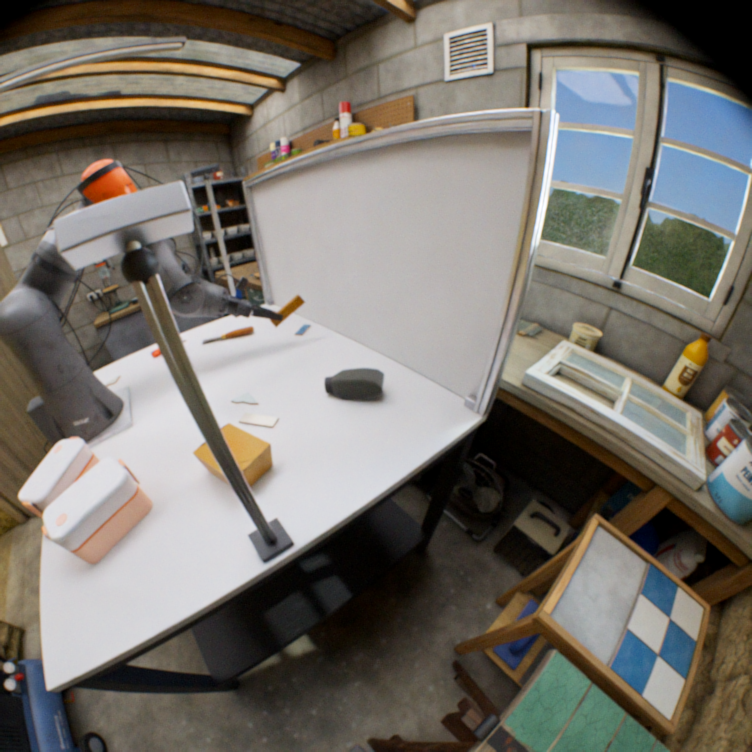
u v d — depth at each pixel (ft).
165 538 1.515
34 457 4.252
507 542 3.951
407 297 2.248
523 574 3.566
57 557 1.388
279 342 3.321
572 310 2.892
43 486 1.397
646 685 0.928
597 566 1.602
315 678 2.938
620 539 1.684
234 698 2.747
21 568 3.836
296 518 1.589
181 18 1.313
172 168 6.158
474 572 3.769
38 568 3.883
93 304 7.125
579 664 1.320
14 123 1.994
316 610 2.921
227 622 2.829
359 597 3.683
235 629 2.773
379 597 3.661
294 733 2.457
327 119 3.856
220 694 2.773
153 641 1.134
